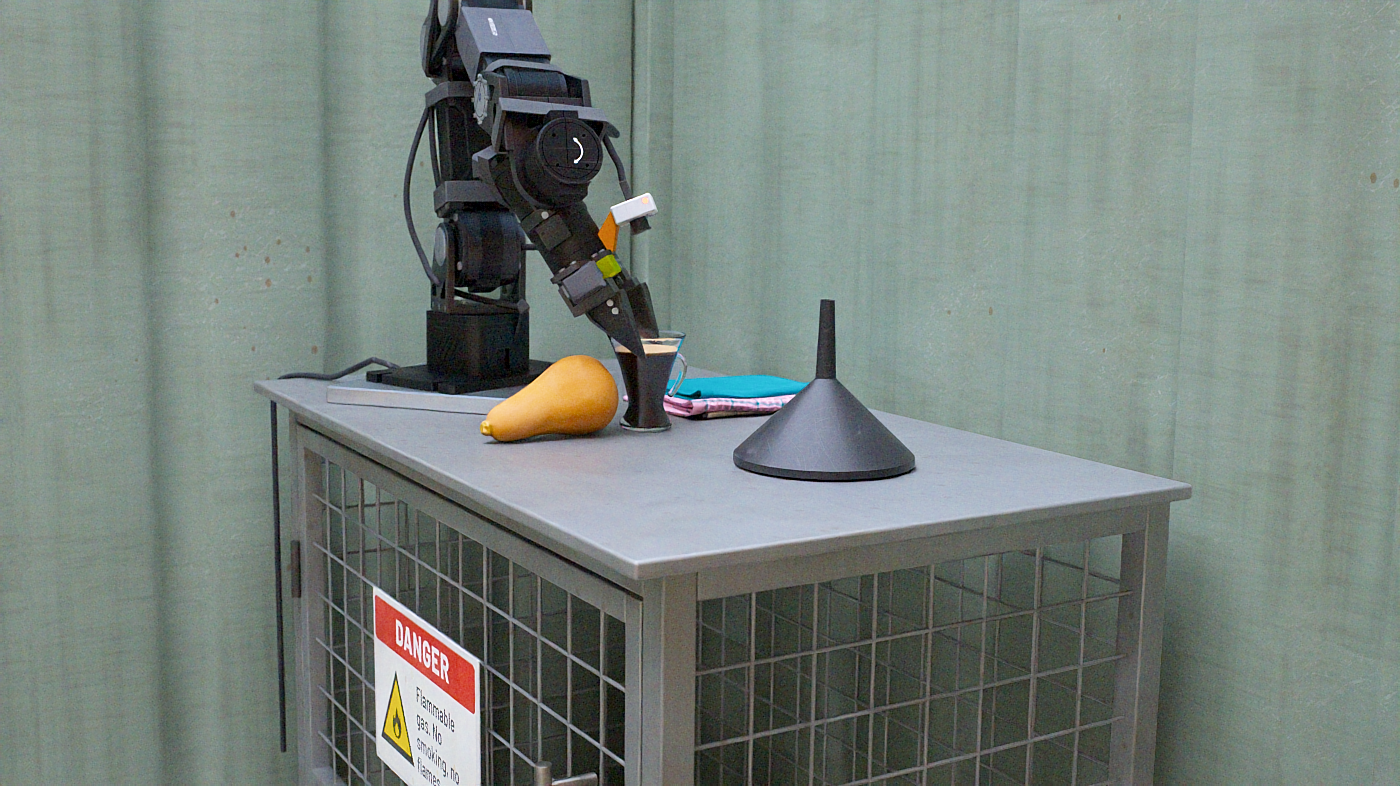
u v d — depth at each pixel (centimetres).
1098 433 127.3
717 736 183.5
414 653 130.9
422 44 149.6
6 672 158.1
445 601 180.3
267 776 171.8
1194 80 119.1
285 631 170.7
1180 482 114.4
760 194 172.1
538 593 111.1
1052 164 129.9
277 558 165.7
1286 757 113.4
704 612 184.0
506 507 105.4
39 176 151.6
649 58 181.7
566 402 127.3
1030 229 132.6
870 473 113.5
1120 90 123.1
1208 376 117.1
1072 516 108.0
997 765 140.5
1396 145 104.6
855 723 150.3
